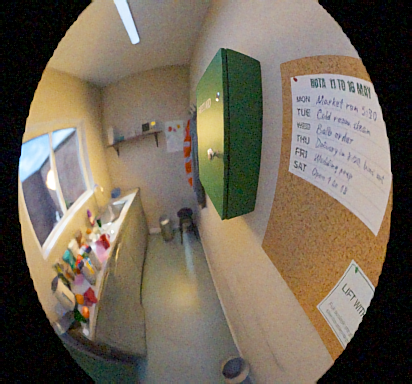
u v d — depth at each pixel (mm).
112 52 450
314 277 137
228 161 321
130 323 541
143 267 1482
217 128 316
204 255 1743
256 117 290
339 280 63
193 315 983
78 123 647
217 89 267
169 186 1946
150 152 1652
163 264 1580
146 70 1146
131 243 1195
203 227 1624
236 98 255
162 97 1409
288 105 184
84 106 633
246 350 441
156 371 329
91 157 969
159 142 1646
